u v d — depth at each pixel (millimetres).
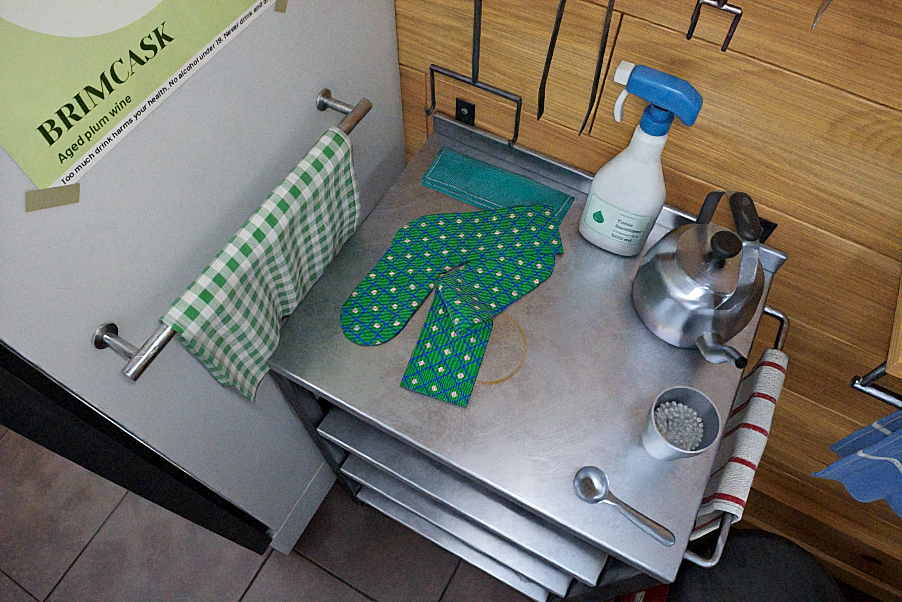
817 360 895
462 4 717
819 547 1320
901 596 1284
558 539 842
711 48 607
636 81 595
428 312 747
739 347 730
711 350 657
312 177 645
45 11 374
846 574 1330
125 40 438
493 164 875
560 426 678
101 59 427
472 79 735
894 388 855
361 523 1438
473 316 710
